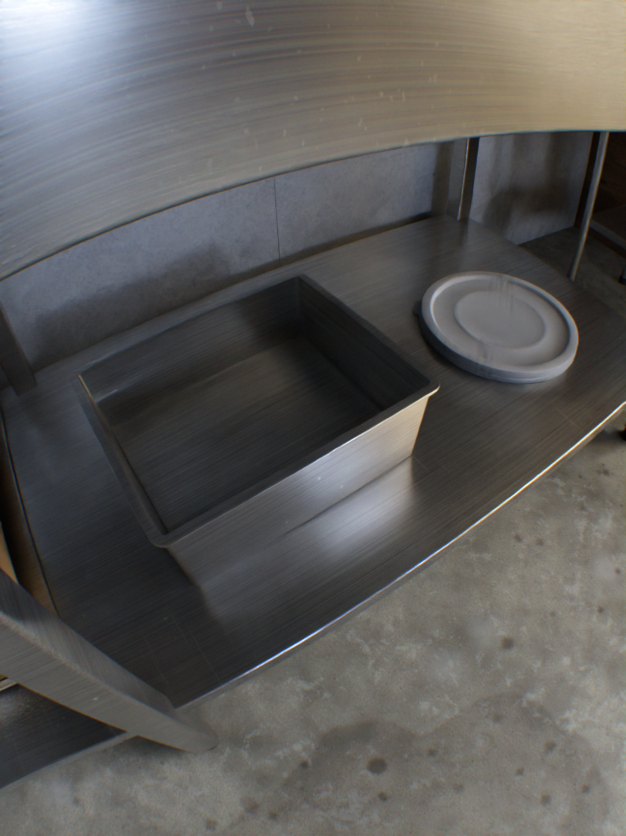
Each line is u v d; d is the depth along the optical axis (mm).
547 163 1246
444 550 567
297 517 561
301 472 498
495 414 690
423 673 664
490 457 642
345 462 542
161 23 67
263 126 96
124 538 570
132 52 68
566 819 487
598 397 711
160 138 85
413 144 122
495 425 677
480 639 694
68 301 775
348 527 581
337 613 513
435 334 767
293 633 499
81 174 81
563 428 672
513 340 770
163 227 796
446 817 511
